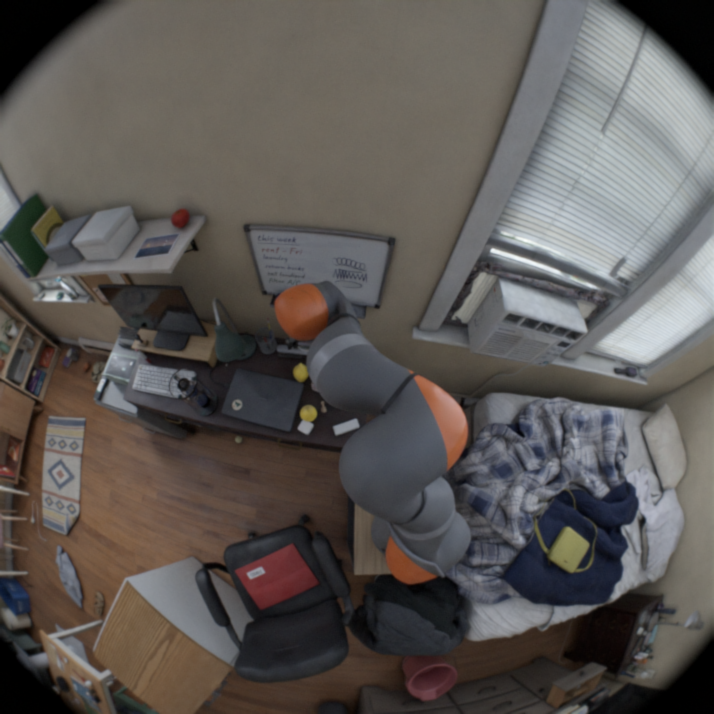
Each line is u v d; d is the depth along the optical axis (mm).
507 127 412
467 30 234
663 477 1109
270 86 397
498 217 650
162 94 355
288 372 1216
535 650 1156
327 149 559
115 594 1128
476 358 1392
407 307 1107
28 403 1413
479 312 1072
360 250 855
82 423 1673
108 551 1286
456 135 478
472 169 551
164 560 1370
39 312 1430
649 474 1186
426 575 548
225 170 609
